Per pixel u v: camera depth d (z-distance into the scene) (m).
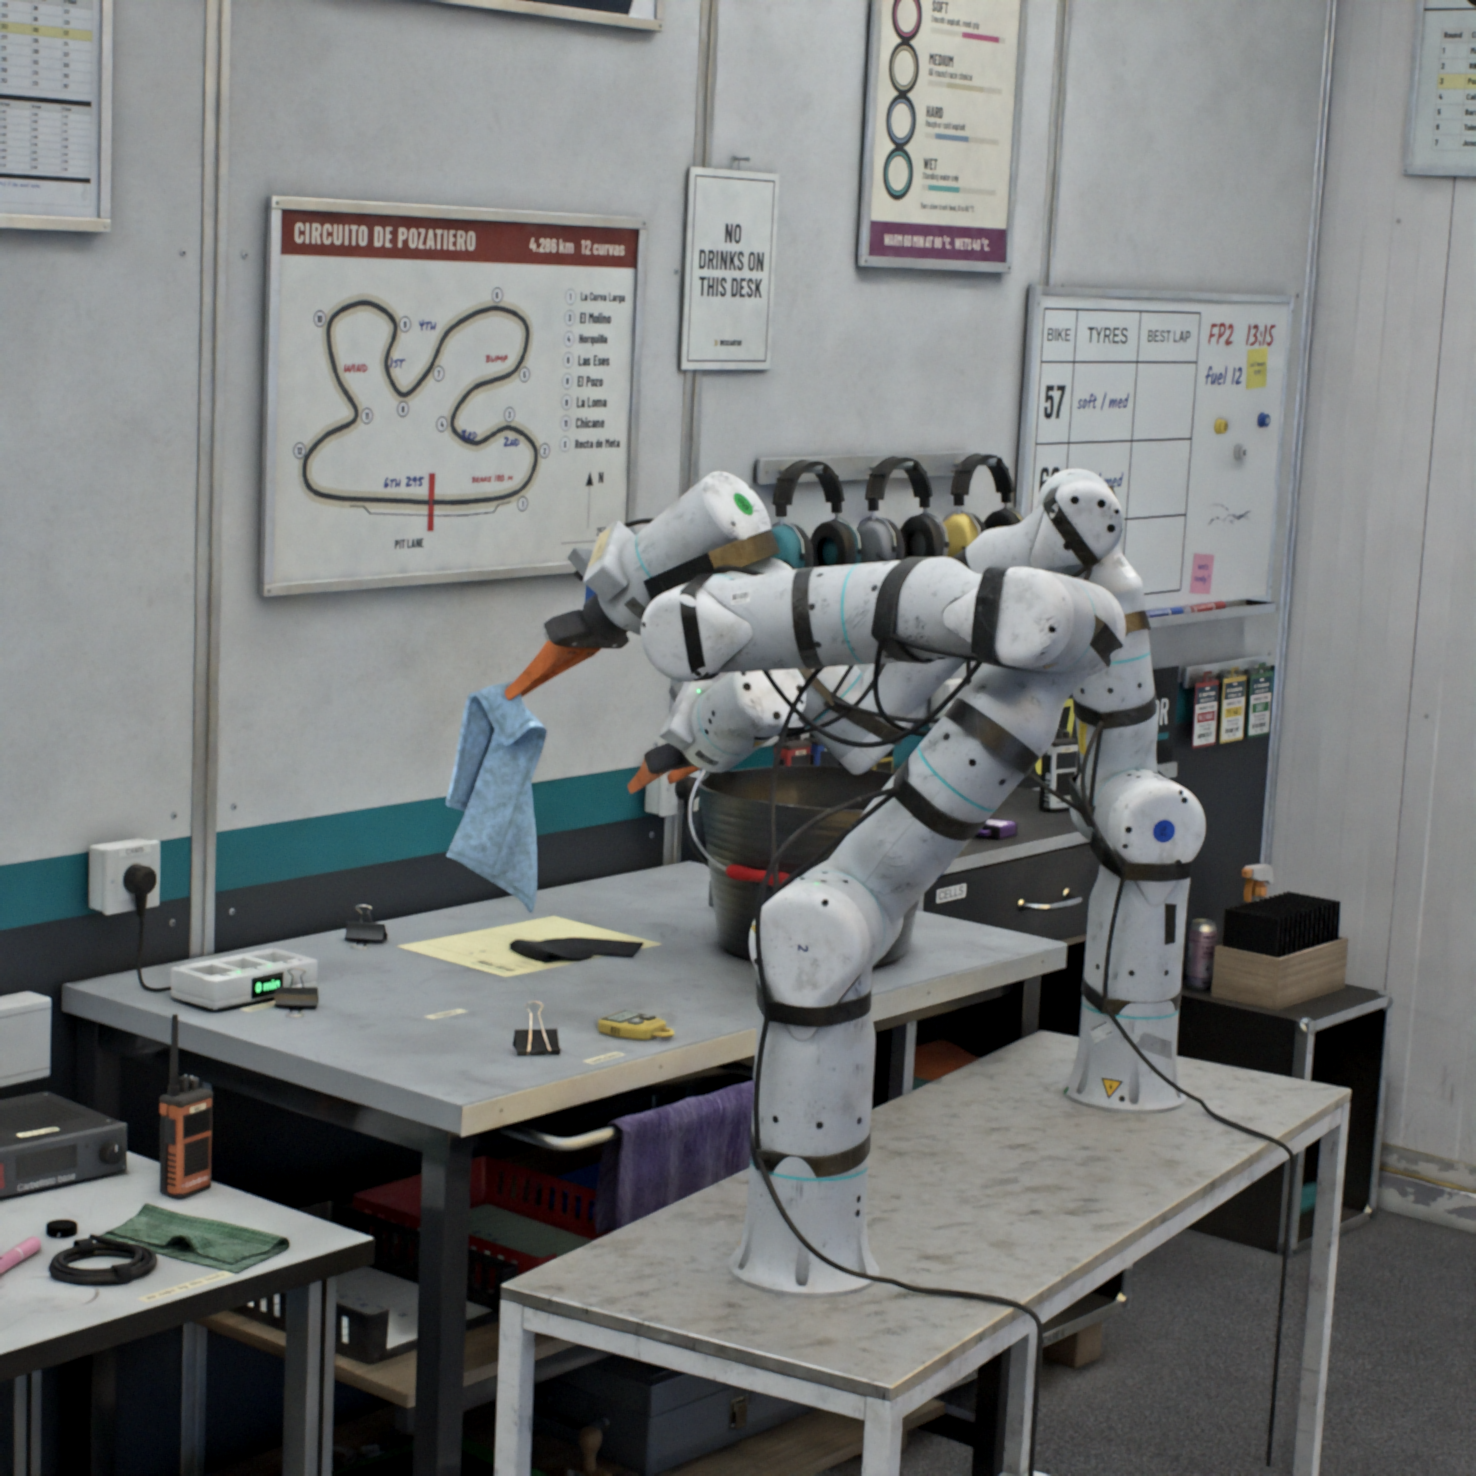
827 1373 2.853
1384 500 5.822
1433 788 5.819
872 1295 3.062
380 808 4.069
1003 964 4.042
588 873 4.425
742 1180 3.420
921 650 3.003
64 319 3.543
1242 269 5.645
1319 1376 3.975
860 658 3.044
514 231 4.095
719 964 3.936
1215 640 5.766
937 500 4.981
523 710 3.408
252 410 3.790
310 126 3.797
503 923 4.112
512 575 4.181
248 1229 3.251
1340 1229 5.779
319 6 3.780
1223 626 5.782
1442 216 5.687
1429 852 5.838
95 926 3.711
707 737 3.745
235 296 3.741
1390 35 5.719
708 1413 4.077
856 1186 3.071
